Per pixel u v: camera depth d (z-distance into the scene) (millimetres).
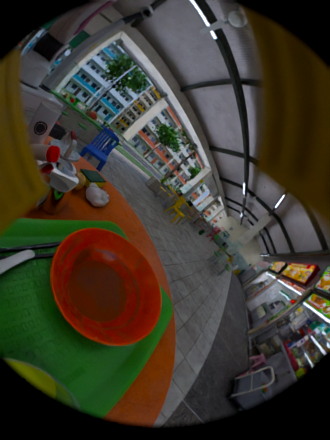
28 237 118
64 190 183
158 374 87
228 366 635
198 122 3703
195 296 1712
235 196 7804
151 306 160
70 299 107
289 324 1068
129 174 4135
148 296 181
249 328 2067
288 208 3230
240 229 11808
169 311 225
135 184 3828
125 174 3729
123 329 110
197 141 4532
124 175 3563
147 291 190
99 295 148
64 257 122
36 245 121
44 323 62
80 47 161
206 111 3120
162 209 4285
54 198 175
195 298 1663
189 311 1301
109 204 414
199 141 4371
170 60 1763
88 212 297
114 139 1895
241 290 5342
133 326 119
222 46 754
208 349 839
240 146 3610
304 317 960
